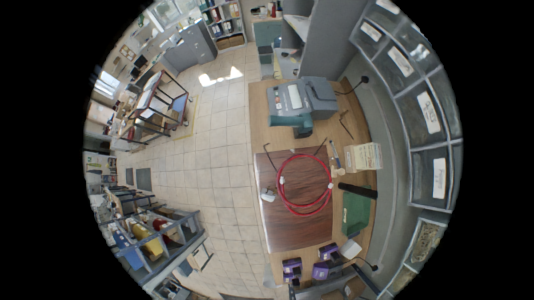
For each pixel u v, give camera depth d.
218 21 0.847
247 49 1.653
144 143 1.211
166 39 0.683
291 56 0.657
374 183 0.337
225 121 1.365
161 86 1.583
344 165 0.405
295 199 0.384
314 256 0.334
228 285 0.878
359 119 0.410
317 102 0.337
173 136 1.339
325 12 0.123
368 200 0.340
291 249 0.344
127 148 0.990
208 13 0.630
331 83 0.475
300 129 0.349
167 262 0.300
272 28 0.774
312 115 0.380
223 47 1.523
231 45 1.533
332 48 0.279
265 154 0.410
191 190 1.212
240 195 1.218
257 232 1.138
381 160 0.258
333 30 0.189
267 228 0.364
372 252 0.235
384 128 0.281
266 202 0.382
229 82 1.482
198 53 1.280
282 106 0.390
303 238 0.354
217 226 1.137
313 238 0.353
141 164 1.248
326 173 0.399
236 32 1.222
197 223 1.021
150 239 0.291
